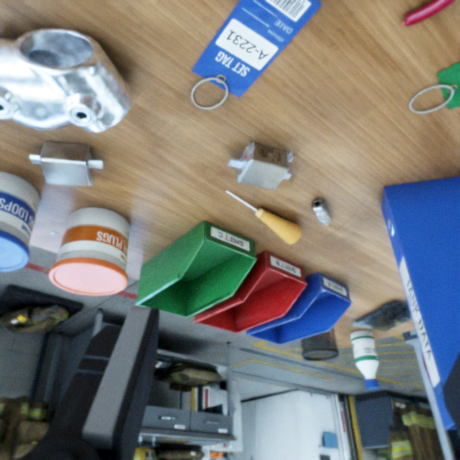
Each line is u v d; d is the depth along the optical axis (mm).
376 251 715
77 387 81
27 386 3267
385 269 774
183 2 346
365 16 360
